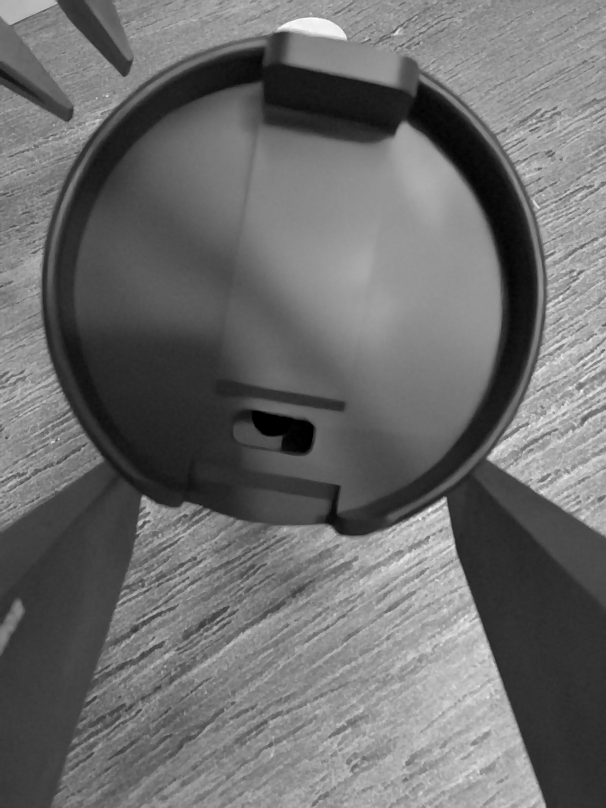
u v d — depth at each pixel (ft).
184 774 1.090
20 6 1.841
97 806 1.087
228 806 1.064
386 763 1.061
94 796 1.094
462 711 1.076
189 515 1.258
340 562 1.190
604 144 1.469
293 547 1.211
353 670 1.119
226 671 1.143
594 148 1.469
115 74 1.744
